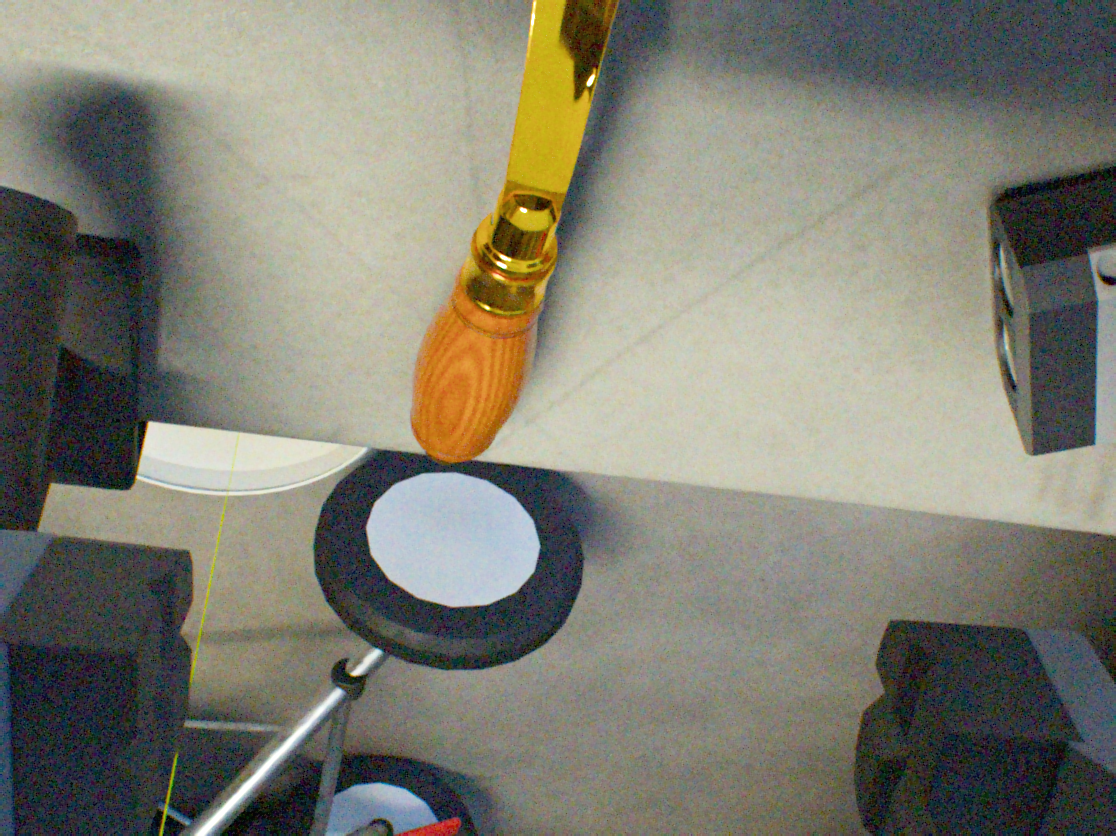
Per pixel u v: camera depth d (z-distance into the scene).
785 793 1.967
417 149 0.321
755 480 0.402
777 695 1.799
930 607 1.683
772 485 0.404
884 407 0.384
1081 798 0.100
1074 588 1.668
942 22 0.303
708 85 0.312
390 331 0.358
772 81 0.312
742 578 1.632
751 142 0.323
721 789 1.953
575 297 0.353
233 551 1.566
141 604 0.102
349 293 0.349
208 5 0.294
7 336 0.254
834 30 0.304
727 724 1.841
